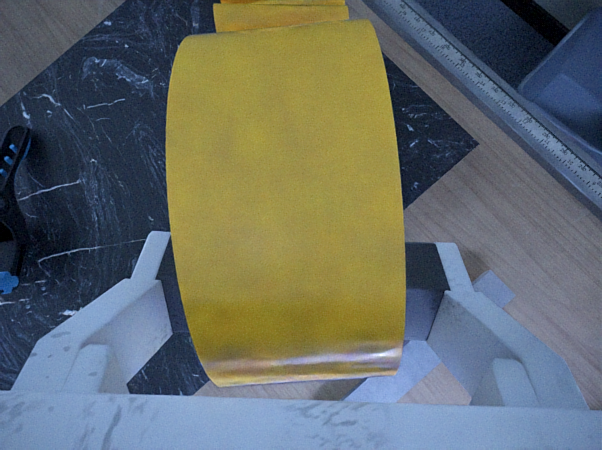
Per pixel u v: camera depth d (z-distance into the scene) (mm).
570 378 79
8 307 453
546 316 387
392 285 79
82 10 509
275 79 83
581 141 1032
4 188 433
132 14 498
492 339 87
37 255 460
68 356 78
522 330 87
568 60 1266
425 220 416
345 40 88
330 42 88
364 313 82
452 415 66
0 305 455
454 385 387
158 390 418
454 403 384
